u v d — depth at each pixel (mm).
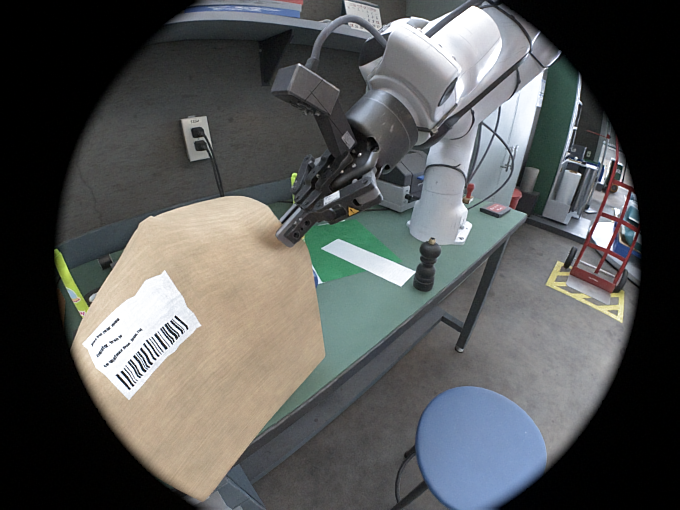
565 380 1151
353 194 218
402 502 595
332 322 467
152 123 644
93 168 581
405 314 486
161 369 171
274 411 315
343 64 970
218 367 221
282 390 317
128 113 590
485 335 1432
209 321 207
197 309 197
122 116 582
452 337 1425
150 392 162
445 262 638
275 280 255
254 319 245
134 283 162
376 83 246
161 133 671
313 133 1017
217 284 210
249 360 253
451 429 517
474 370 1241
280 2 540
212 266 208
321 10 811
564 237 2492
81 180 567
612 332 1382
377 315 483
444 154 624
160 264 178
